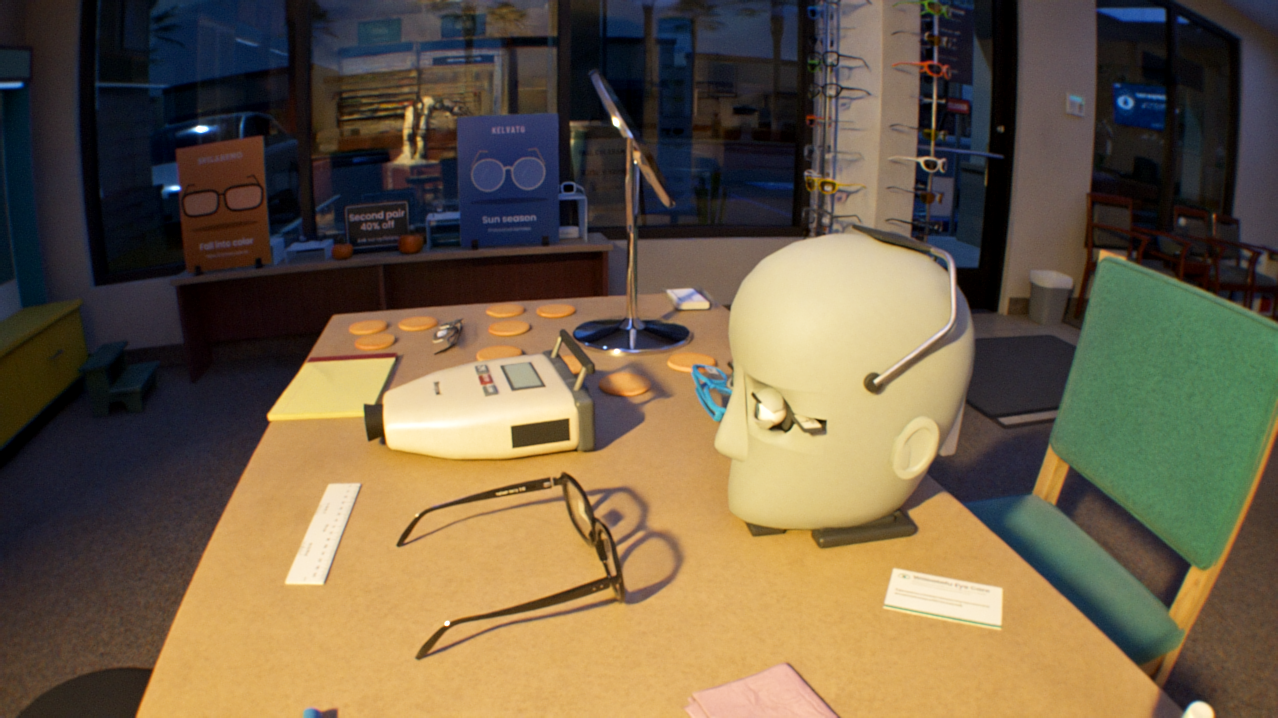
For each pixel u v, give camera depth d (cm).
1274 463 213.0
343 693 38.8
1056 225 396.6
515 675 41.7
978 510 108.4
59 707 51.1
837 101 227.5
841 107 226.7
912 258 49.1
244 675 38.9
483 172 290.2
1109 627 77.8
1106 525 185.3
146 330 302.9
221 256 275.0
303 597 47.3
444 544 55.1
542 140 290.3
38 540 163.4
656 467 67.9
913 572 51.2
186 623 42.7
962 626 44.9
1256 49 386.8
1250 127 411.8
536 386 70.4
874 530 55.2
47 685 112.0
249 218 272.8
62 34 236.0
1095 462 97.6
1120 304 93.5
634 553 54.7
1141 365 88.5
